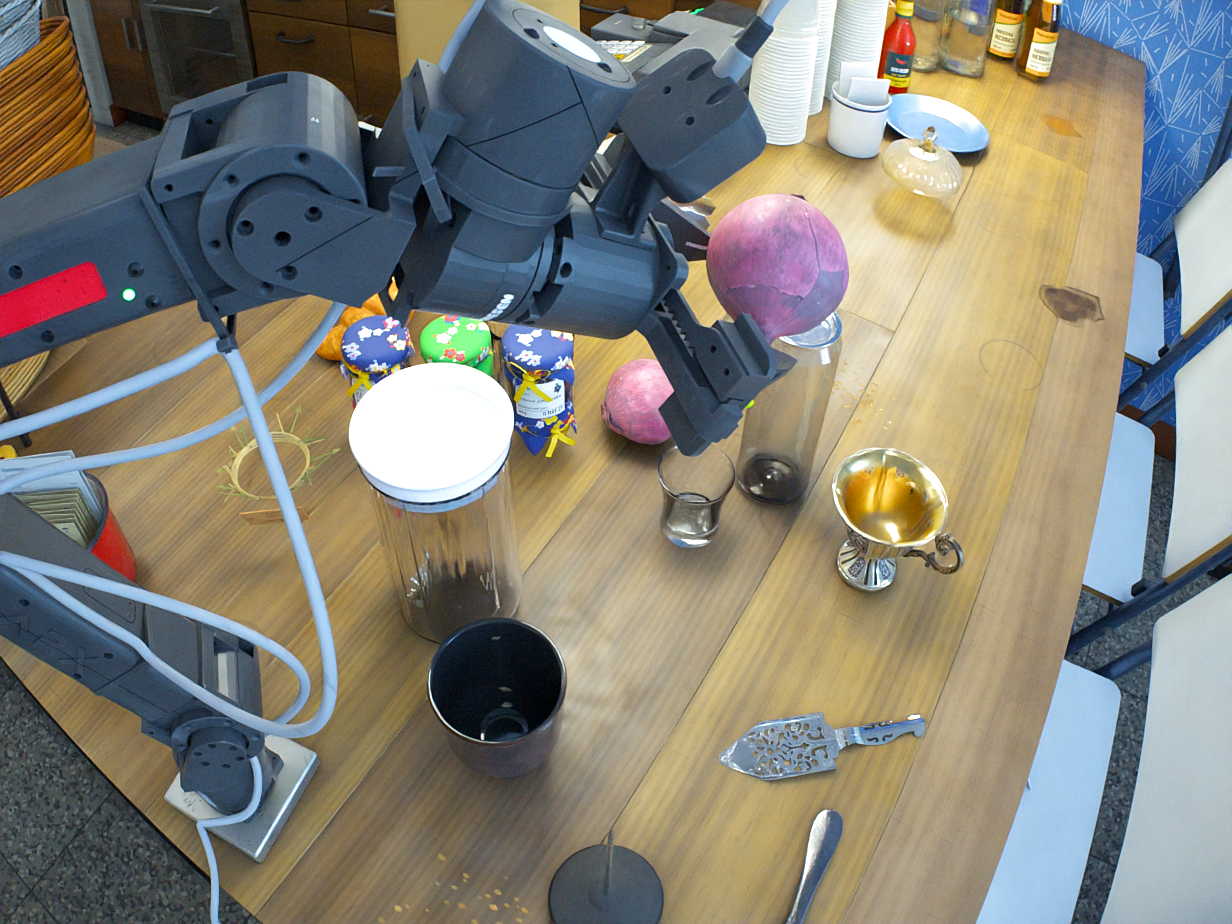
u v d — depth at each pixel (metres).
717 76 0.331
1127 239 1.095
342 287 0.305
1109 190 1.182
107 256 0.279
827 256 0.431
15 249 0.265
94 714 0.632
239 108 0.294
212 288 0.305
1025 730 0.635
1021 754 0.622
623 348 0.910
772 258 0.427
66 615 0.400
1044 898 0.767
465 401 0.611
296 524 0.323
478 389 0.614
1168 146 1.689
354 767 0.620
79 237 0.270
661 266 0.382
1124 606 0.982
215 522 0.762
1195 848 0.613
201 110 0.295
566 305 0.362
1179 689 0.775
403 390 0.616
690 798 0.610
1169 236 1.461
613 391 0.790
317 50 2.235
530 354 0.719
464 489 0.558
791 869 0.574
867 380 0.886
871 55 1.228
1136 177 1.222
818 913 0.552
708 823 0.598
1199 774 0.672
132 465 0.804
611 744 0.638
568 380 0.739
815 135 1.217
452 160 0.299
